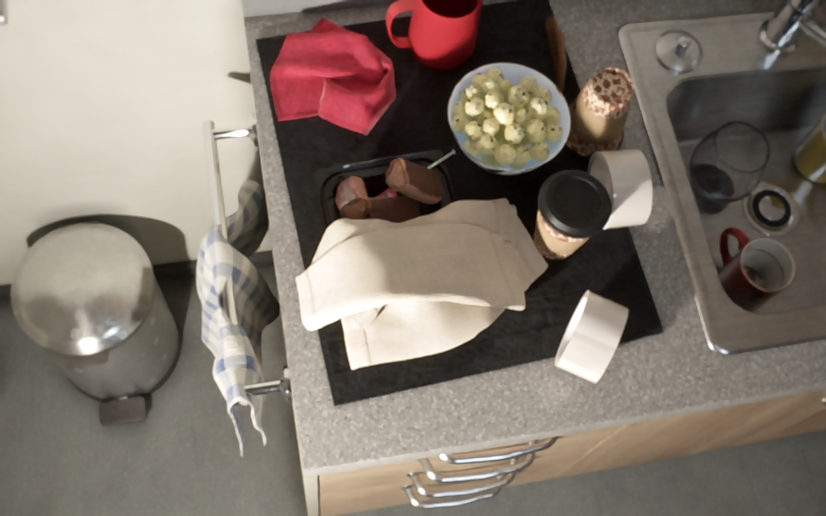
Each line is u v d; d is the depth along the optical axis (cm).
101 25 125.2
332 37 123.4
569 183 108.3
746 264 136.4
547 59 128.1
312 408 108.1
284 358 203.3
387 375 109.9
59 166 156.7
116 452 192.7
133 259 169.0
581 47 129.9
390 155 120.5
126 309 165.4
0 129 143.3
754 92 135.8
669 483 201.0
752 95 136.4
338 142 120.5
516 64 118.5
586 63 129.0
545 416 110.3
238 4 126.5
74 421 194.2
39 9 119.8
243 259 128.9
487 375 111.4
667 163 124.0
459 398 110.1
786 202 142.4
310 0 125.6
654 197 122.3
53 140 149.0
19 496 187.6
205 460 193.8
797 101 140.3
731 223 140.2
